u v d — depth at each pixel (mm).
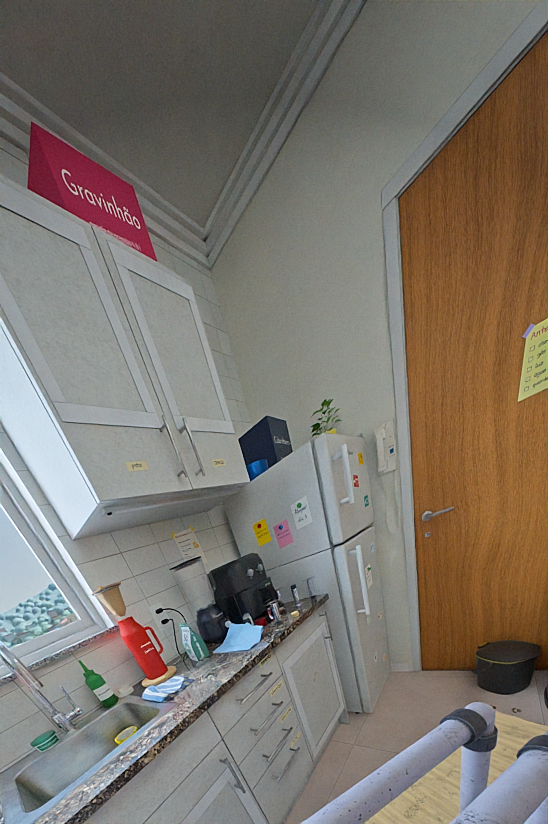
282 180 1062
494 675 1413
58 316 642
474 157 835
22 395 665
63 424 660
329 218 1049
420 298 1034
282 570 1432
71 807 522
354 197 993
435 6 752
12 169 785
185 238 1192
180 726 671
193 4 737
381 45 820
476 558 1376
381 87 855
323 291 1163
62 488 795
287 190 1068
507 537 1268
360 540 1340
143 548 1145
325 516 1168
